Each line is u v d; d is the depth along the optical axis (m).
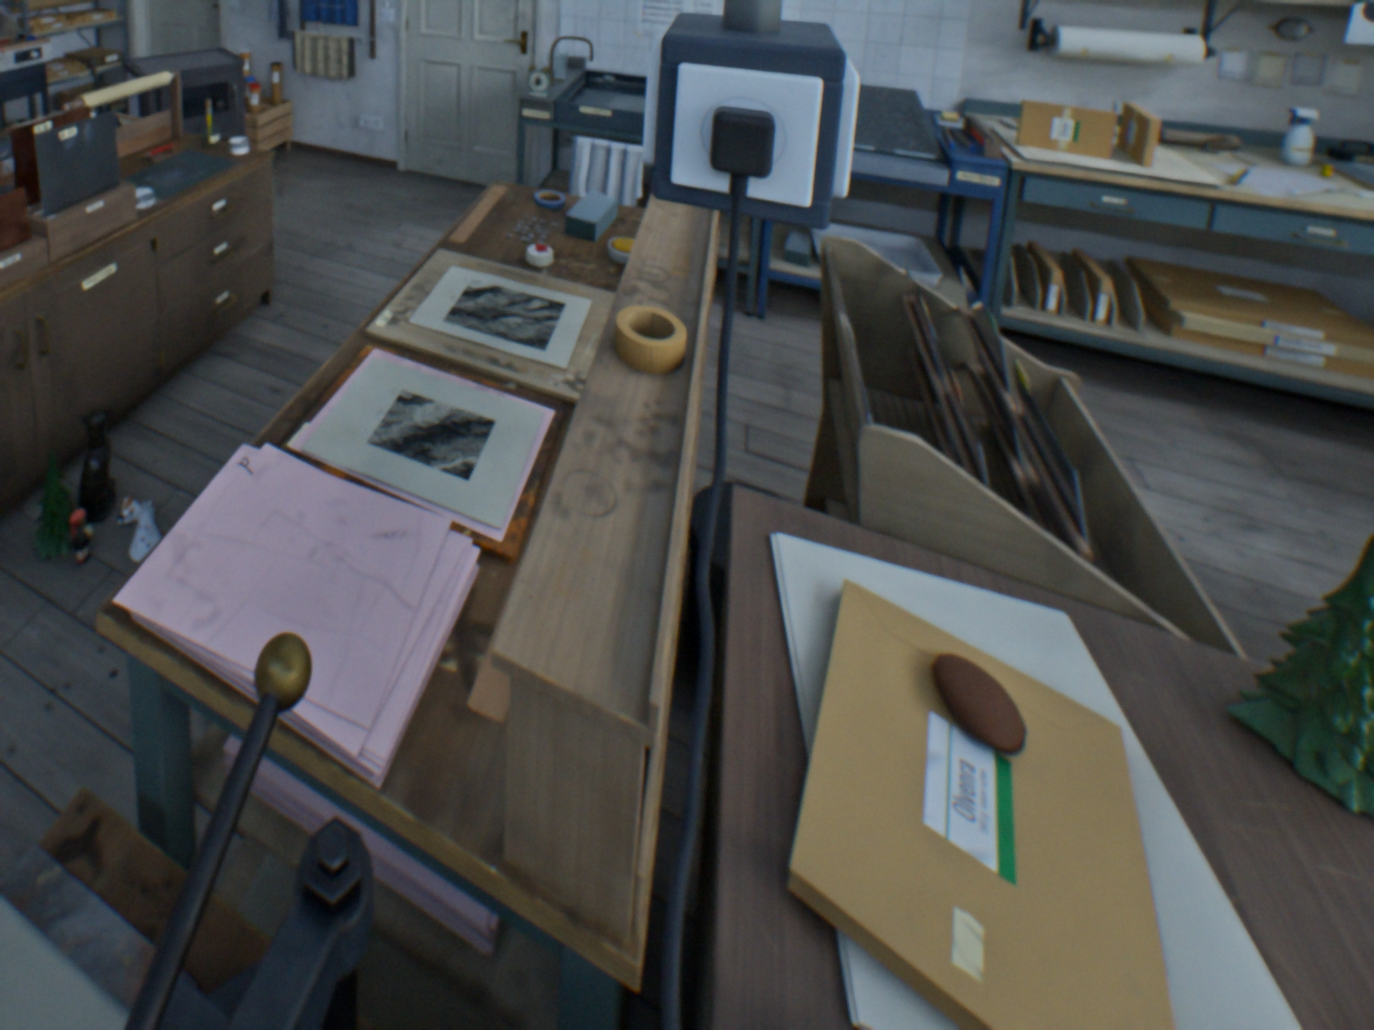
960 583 1.028
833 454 1.989
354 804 0.839
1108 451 1.497
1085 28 3.023
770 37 0.458
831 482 2.002
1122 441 2.464
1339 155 2.742
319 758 0.813
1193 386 2.750
